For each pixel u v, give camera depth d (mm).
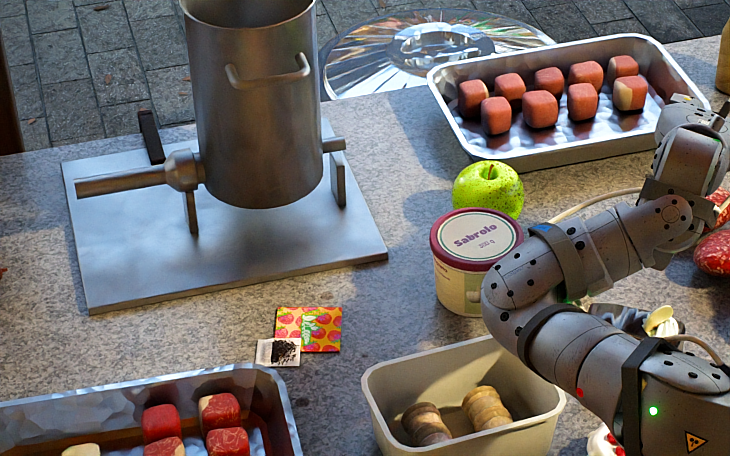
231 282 1576
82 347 1516
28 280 1600
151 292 1565
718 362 1165
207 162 1582
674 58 1916
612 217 1264
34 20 3820
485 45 2645
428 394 1418
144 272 1591
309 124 1557
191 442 1408
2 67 1796
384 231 1652
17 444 1401
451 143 1781
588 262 1253
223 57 1476
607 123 1804
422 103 1849
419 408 1381
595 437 1356
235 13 1584
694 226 1251
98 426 1411
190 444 1406
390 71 2591
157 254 1614
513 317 1252
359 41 2705
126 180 1587
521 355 1234
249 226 1648
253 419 1427
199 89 1526
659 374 1125
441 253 1496
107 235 1642
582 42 1866
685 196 1251
